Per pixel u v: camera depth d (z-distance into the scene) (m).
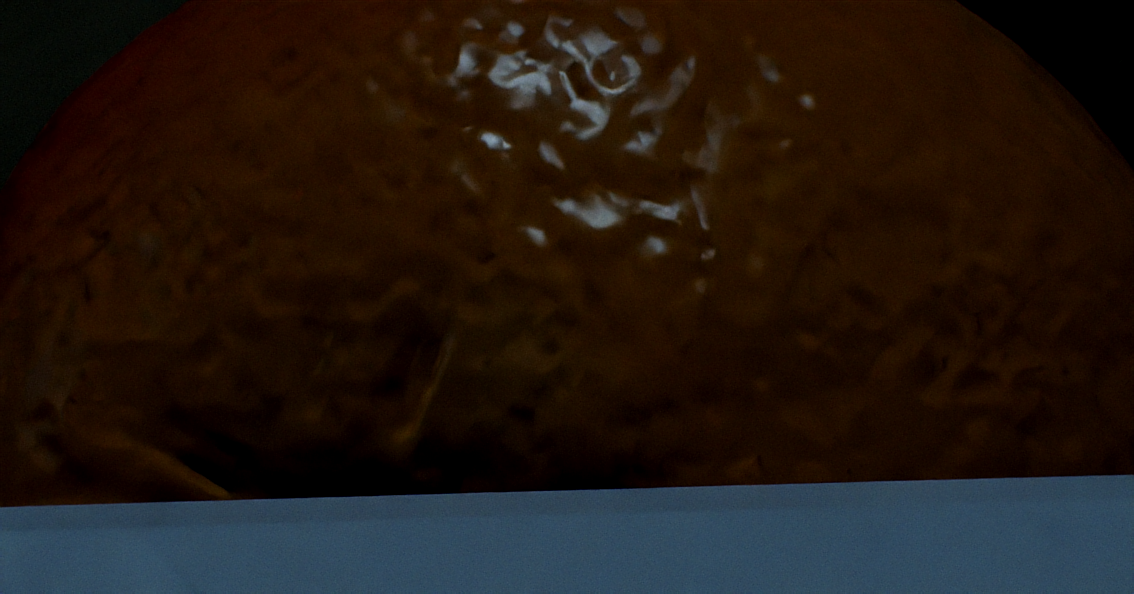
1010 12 0.312
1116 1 0.318
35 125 0.321
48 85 0.321
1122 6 0.318
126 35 0.322
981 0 0.312
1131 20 0.318
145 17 0.322
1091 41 0.318
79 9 0.322
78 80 0.321
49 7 0.323
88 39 0.322
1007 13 0.312
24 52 0.322
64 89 0.321
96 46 0.322
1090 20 0.318
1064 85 0.310
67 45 0.322
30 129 0.321
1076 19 0.318
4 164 0.320
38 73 0.322
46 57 0.322
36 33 0.322
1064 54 0.311
